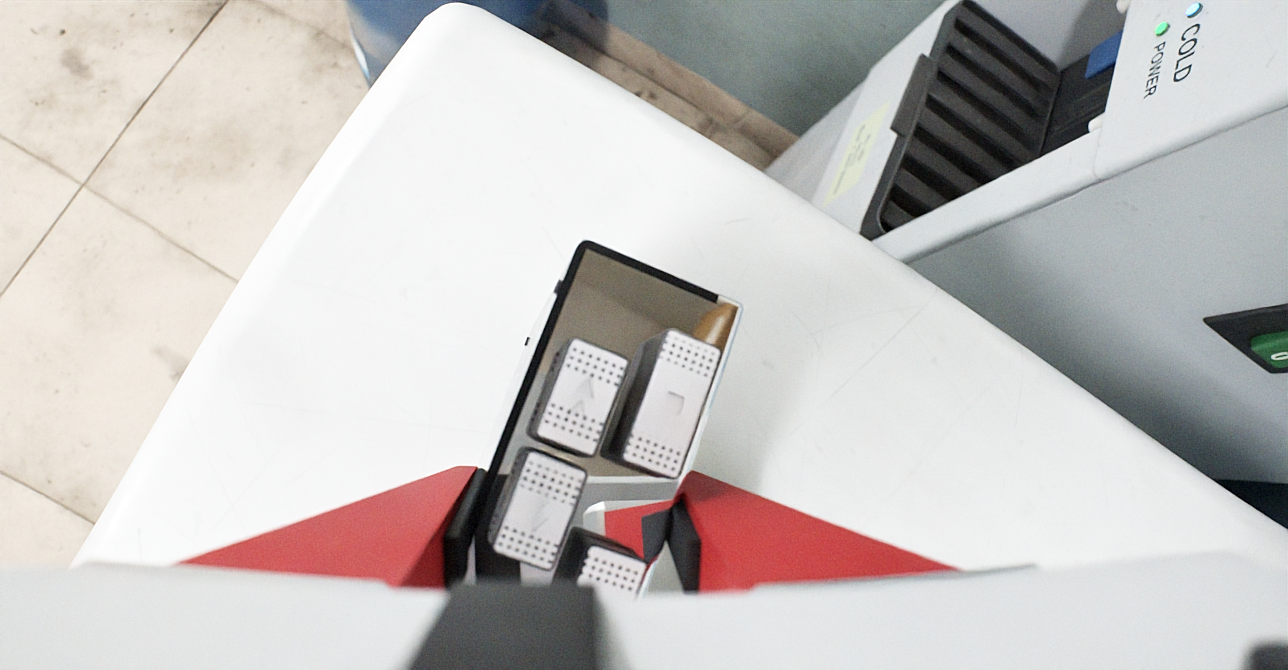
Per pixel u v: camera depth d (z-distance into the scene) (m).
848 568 0.069
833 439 0.190
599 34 1.096
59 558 0.820
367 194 0.172
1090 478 0.210
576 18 1.084
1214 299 0.297
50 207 0.891
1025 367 0.211
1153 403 0.414
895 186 0.486
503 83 0.186
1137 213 0.278
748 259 0.194
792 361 0.191
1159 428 0.439
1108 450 0.214
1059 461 0.208
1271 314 0.281
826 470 0.188
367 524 0.079
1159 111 0.245
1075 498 0.207
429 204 0.176
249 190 0.969
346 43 1.041
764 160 1.174
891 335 0.200
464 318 0.173
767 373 0.189
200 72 0.977
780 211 0.199
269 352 0.160
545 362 0.098
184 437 0.152
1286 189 0.225
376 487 0.161
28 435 0.836
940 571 0.067
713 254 0.191
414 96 0.179
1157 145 0.240
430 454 0.165
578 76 0.193
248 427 0.156
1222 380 0.350
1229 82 0.216
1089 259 0.324
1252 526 0.226
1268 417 0.358
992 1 0.533
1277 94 0.197
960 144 0.505
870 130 0.609
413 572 0.067
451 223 0.176
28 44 0.920
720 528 0.084
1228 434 0.397
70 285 0.882
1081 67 0.526
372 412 0.164
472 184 0.179
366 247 0.170
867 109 0.655
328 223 0.169
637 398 0.094
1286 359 0.293
